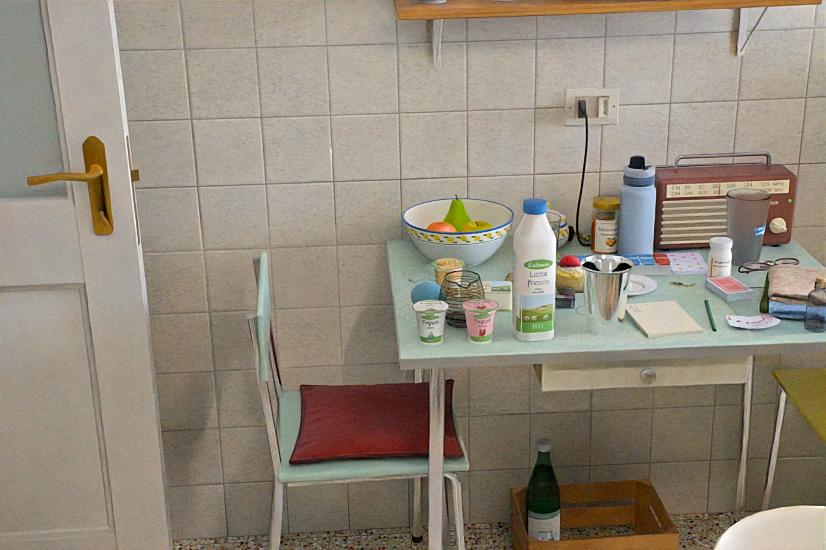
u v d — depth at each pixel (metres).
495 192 2.747
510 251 2.681
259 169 2.695
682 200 2.607
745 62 2.675
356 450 2.416
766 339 2.215
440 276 2.405
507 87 2.662
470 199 2.707
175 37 2.581
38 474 2.590
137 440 2.571
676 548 2.749
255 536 3.030
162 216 2.721
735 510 3.021
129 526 2.645
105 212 2.383
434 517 2.340
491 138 2.701
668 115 2.707
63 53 2.273
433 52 2.617
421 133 2.687
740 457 2.956
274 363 2.670
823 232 2.831
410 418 2.506
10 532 2.644
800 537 1.323
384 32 2.603
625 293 2.219
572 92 2.667
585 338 2.233
